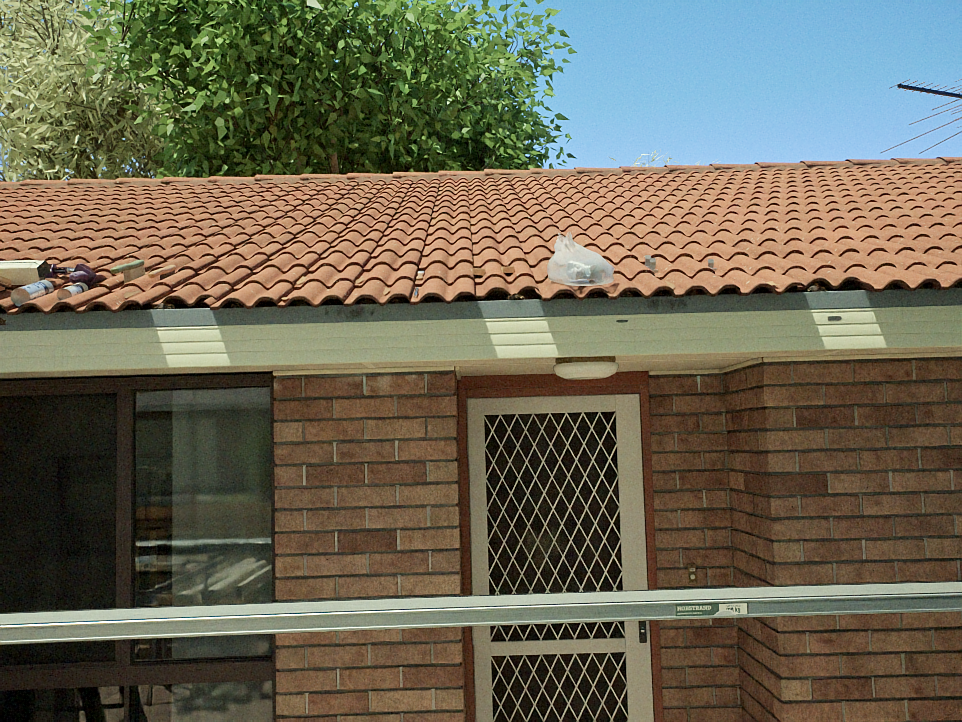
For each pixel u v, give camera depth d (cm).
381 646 372.1
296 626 271.1
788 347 332.5
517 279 359.2
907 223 463.3
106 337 331.0
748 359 391.7
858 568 376.0
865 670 372.8
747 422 405.2
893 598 278.6
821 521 377.4
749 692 414.7
